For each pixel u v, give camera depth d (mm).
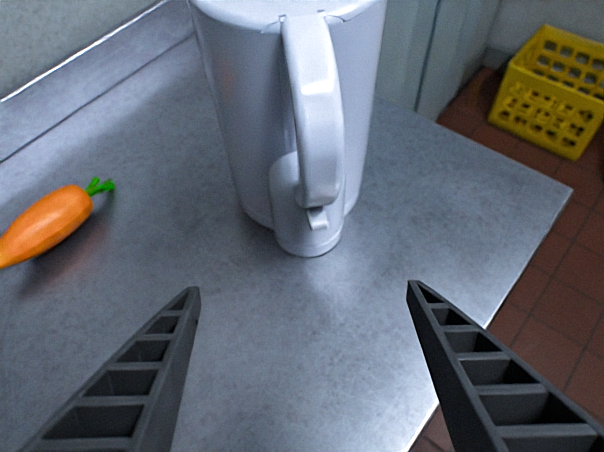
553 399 131
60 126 549
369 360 379
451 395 145
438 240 440
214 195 481
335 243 437
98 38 541
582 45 1626
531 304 1339
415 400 361
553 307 1332
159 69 601
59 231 433
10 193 494
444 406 152
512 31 1775
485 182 476
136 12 584
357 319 399
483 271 420
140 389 149
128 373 147
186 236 454
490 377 150
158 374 143
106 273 435
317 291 416
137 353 162
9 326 409
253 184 405
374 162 498
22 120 515
